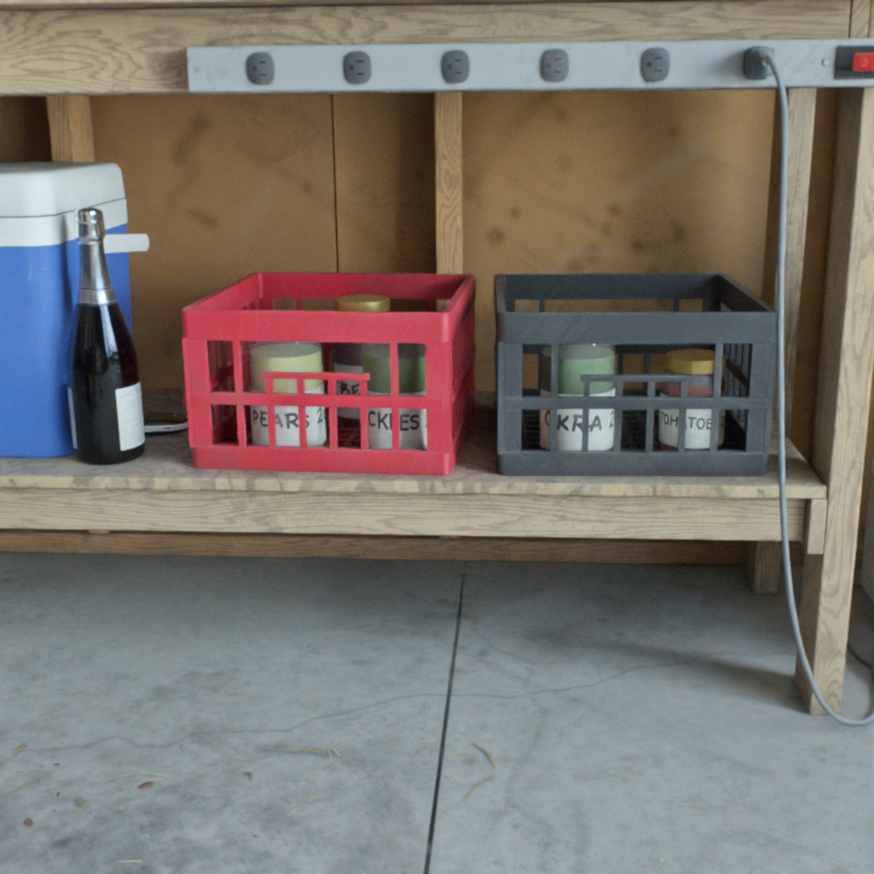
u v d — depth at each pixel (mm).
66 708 1491
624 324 1369
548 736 1416
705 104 1814
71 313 1504
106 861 1189
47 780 1333
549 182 1862
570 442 1448
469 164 1863
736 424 1549
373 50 1247
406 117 1850
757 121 1816
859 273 1306
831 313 1372
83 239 1424
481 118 1842
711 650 1632
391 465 1432
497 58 1241
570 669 1581
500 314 1374
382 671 1580
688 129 1826
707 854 1192
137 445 1495
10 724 1454
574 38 1258
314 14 1269
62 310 1478
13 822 1255
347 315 1387
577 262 1894
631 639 1668
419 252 1907
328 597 1818
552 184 1863
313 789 1311
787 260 1673
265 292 1720
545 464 1419
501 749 1388
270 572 1917
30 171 1465
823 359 1406
